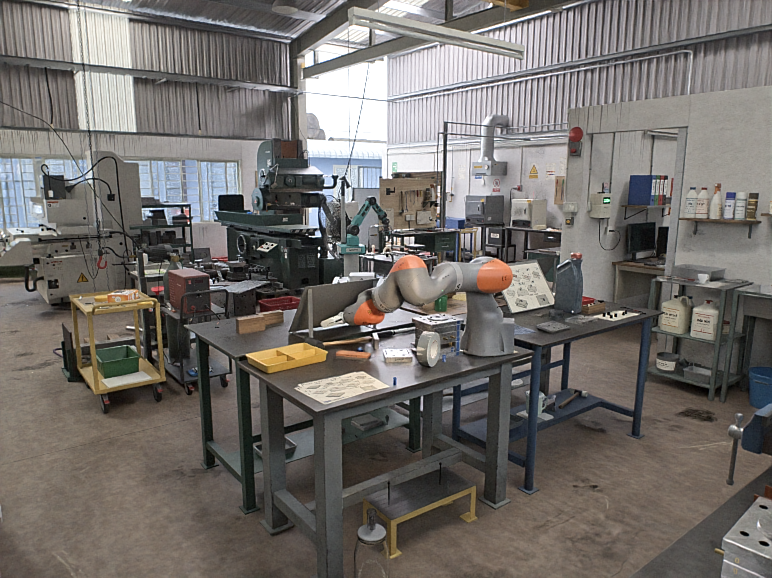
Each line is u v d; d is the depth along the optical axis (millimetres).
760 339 4296
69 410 3971
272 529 2595
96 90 10016
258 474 3108
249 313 6896
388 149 13772
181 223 10586
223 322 3138
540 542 2517
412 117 13144
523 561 2390
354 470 3155
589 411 3974
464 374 2400
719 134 4359
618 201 5980
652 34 8559
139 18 10151
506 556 2423
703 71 8043
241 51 11485
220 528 2617
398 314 3336
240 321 2881
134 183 8023
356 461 3258
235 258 9995
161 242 10499
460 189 11984
